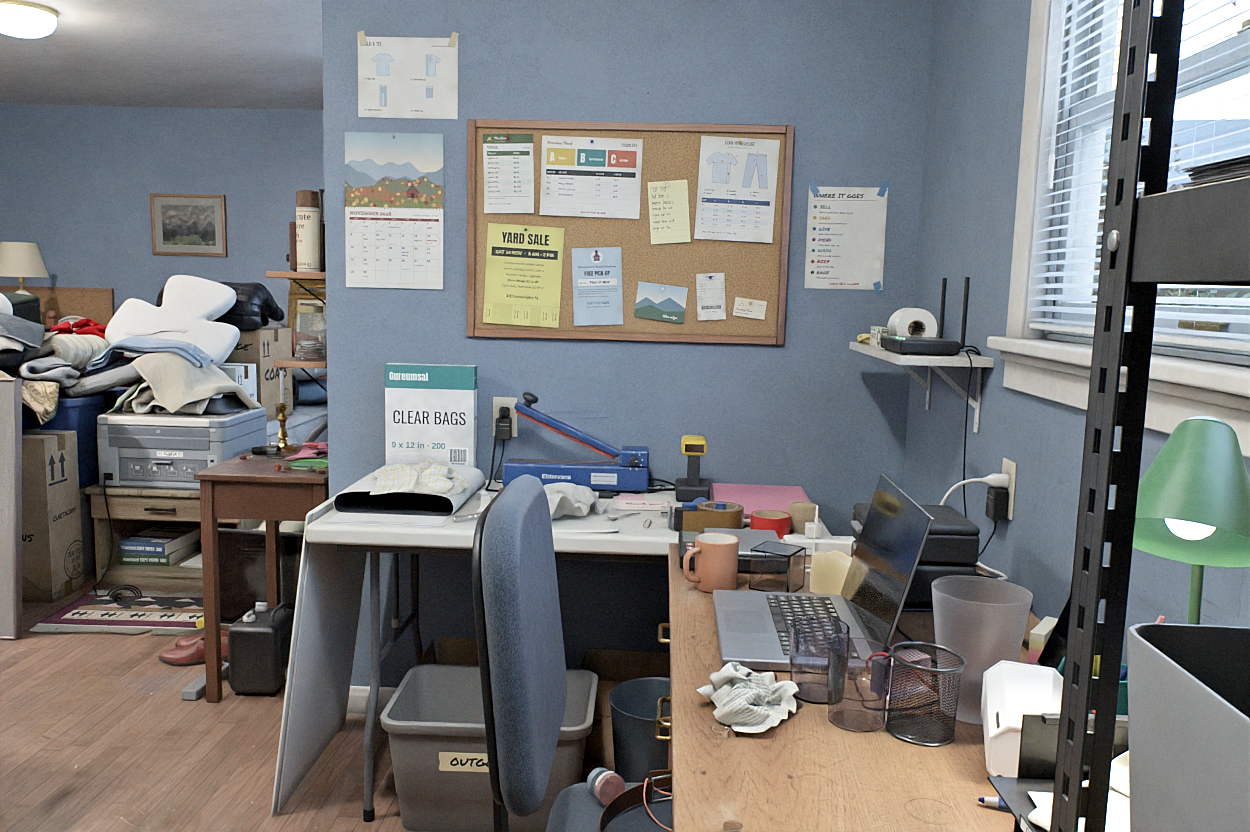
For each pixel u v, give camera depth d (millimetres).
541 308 2754
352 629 2798
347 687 2847
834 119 2667
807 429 2781
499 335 2764
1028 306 1879
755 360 2762
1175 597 1312
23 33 4224
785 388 2768
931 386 2529
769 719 1217
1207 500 891
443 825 2313
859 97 2657
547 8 2661
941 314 2263
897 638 1567
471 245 2734
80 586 4038
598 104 2688
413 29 2683
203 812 2380
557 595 1589
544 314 2755
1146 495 928
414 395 2725
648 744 2300
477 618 1247
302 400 5541
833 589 1760
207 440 4002
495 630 1234
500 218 2729
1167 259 532
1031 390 1808
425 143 2719
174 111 6643
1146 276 555
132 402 4087
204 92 6081
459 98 2702
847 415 2771
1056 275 1756
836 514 2809
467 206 2721
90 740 2732
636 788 1575
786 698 1290
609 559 2252
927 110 2651
